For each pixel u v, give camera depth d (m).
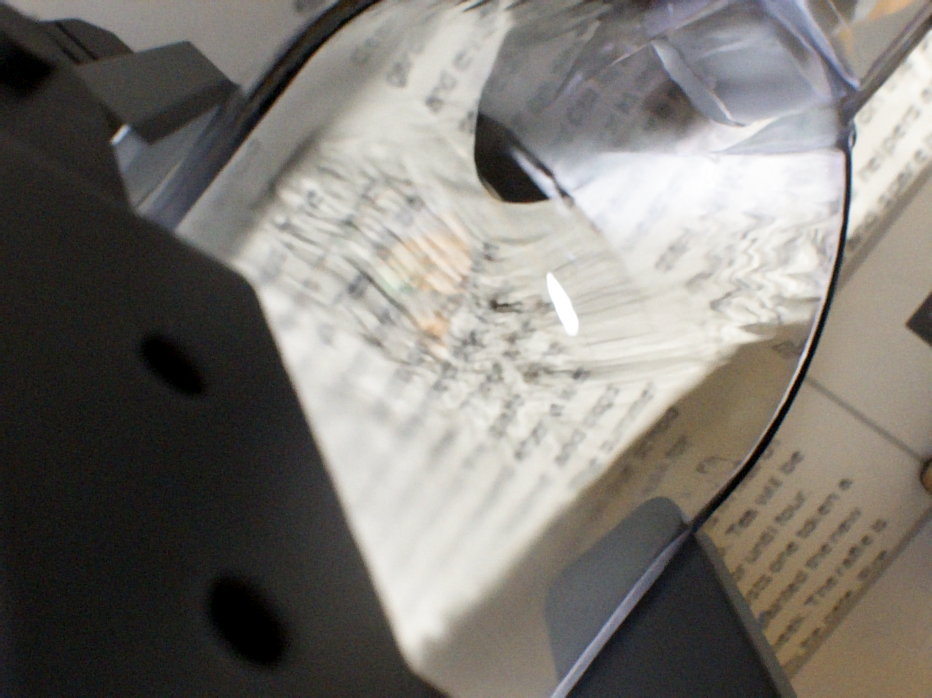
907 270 0.143
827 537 0.160
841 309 0.143
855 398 0.150
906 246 0.141
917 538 0.165
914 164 0.136
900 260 0.142
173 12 0.106
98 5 0.104
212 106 0.075
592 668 0.099
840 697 0.176
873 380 0.149
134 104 0.060
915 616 0.172
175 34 0.107
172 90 0.069
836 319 0.143
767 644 0.091
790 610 0.164
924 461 0.158
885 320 0.145
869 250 0.140
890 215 0.138
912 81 0.131
